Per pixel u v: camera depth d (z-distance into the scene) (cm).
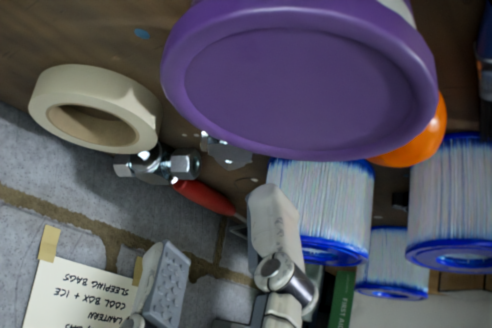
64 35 26.3
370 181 33.4
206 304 62.1
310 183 32.8
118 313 50.2
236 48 11.8
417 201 27.0
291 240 11.7
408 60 9.6
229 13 10.3
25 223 42.3
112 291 49.6
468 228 22.3
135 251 52.5
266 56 11.8
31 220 42.8
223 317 65.1
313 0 9.3
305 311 10.8
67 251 45.7
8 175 41.0
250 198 13.6
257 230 12.3
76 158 46.7
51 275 44.0
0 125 40.4
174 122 35.8
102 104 29.8
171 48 12.5
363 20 9.0
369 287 47.8
